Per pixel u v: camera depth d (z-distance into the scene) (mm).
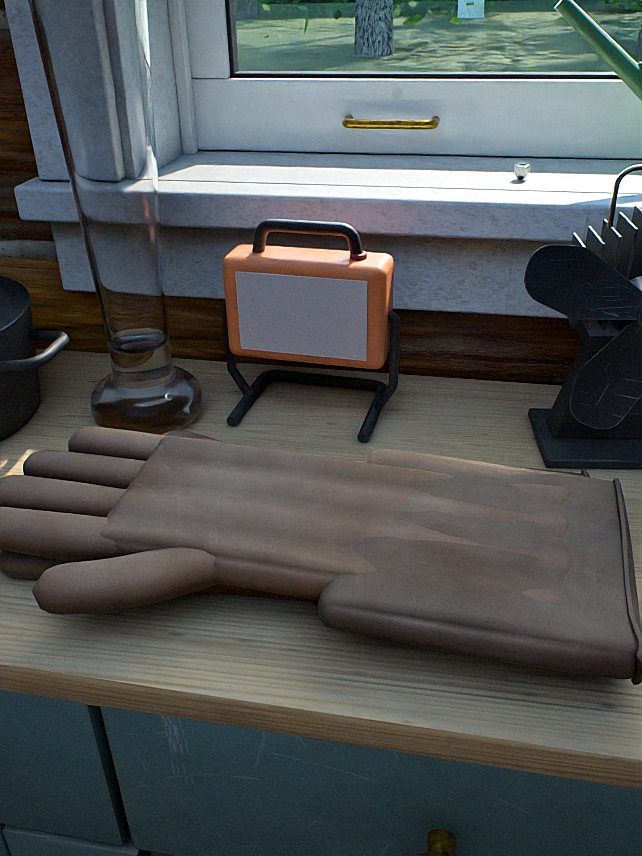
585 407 561
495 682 416
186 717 425
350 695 410
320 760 421
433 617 400
